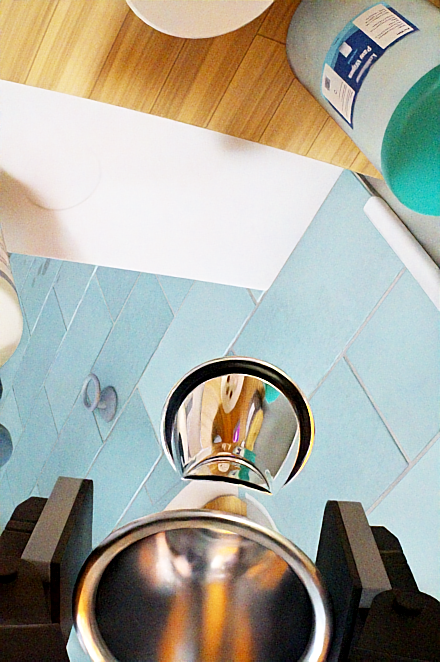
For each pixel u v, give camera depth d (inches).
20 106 18.38
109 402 34.75
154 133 20.36
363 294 22.29
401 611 4.46
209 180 22.13
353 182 23.05
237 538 7.33
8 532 5.42
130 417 33.40
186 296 30.57
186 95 18.02
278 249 25.06
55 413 40.41
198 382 8.80
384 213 21.57
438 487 19.21
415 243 20.72
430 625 4.34
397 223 21.26
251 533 5.03
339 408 22.66
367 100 14.97
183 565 6.90
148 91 17.59
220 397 8.25
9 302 15.56
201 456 7.38
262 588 6.55
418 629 4.29
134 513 32.34
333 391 22.95
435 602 4.59
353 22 15.56
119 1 15.70
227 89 18.28
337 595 5.29
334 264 23.46
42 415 41.94
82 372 37.96
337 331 23.08
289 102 19.16
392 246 21.19
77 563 5.62
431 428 19.64
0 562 4.55
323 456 23.01
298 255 24.95
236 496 5.81
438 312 19.84
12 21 15.17
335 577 5.45
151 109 17.97
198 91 18.05
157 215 22.38
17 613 4.14
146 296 33.21
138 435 32.66
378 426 21.25
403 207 21.74
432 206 15.84
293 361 24.66
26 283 46.08
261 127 19.43
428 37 14.34
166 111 18.15
